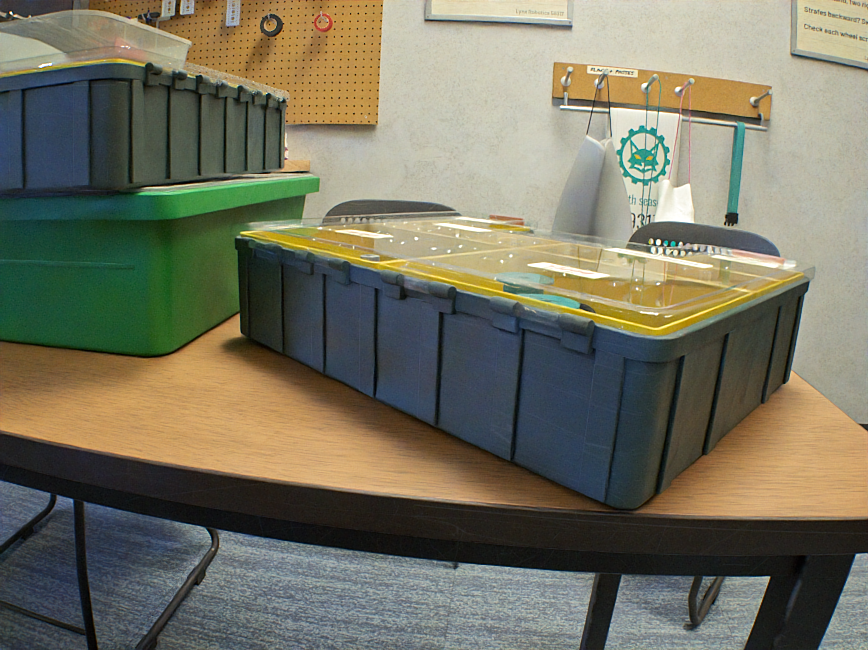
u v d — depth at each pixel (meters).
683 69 1.783
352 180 1.997
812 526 0.289
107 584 1.197
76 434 0.347
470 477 0.333
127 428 0.363
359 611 1.215
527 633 1.167
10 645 0.959
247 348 0.534
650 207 1.843
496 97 1.878
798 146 1.791
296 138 1.982
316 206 2.032
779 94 1.759
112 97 0.383
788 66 1.731
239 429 0.375
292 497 0.318
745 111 1.772
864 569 1.308
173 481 0.326
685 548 0.300
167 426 0.371
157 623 1.076
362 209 1.738
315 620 1.177
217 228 0.549
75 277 0.471
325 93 1.911
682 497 0.314
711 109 1.786
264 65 1.908
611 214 1.835
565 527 0.304
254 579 1.287
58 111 0.385
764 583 1.296
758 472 0.341
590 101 1.846
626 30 1.775
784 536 0.292
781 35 1.708
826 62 1.707
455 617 1.212
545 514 0.303
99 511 1.470
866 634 1.083
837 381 1.965
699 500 0.311
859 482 0.323
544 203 1.944
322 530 0.377
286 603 1.220
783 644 0.355
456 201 1.975
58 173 0.398
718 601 1.246
